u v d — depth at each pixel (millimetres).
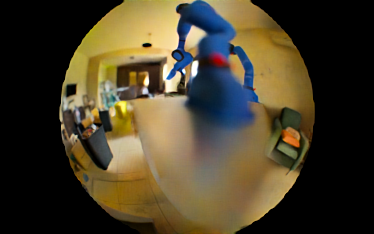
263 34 573
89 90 1648
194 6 81
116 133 1233
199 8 88
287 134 434
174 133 89
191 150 65
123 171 575
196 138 82
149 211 248
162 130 93
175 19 1093
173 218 228
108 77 3680
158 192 476
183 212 224
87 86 1501
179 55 518
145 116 131
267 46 687
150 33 1596
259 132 89
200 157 57
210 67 176
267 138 72
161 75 5107
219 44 159
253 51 1080
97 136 467
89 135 348
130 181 494
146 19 864
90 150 316
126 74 4042
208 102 176
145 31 1419
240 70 1576
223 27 150
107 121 1147
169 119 126
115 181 399
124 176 519
